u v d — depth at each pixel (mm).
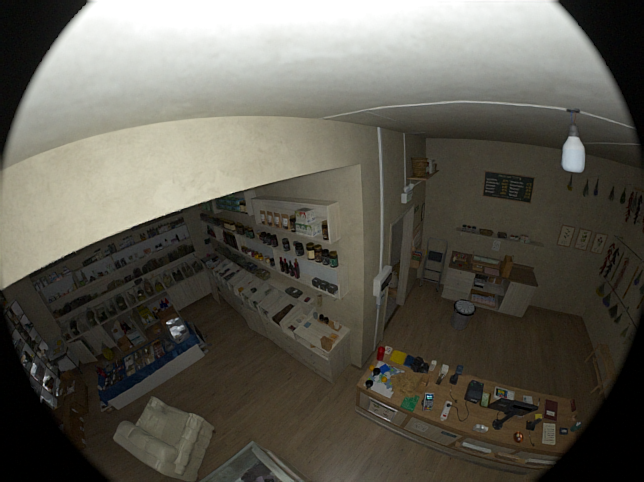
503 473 692
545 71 199
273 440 1671
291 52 291
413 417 1304
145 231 3482
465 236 3439
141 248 3439
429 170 2877
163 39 150
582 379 1040
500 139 2086
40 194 229
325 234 1845
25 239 196
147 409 1342
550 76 207
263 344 3219
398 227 4366
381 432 1684
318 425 1869
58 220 289
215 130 663
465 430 966
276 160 925
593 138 526
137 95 267
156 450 850
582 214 1745
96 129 308
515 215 2665
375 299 2352
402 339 3028
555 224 2165
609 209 1315
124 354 2585
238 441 1609
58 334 1692
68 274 2027
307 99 646
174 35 152
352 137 1390
